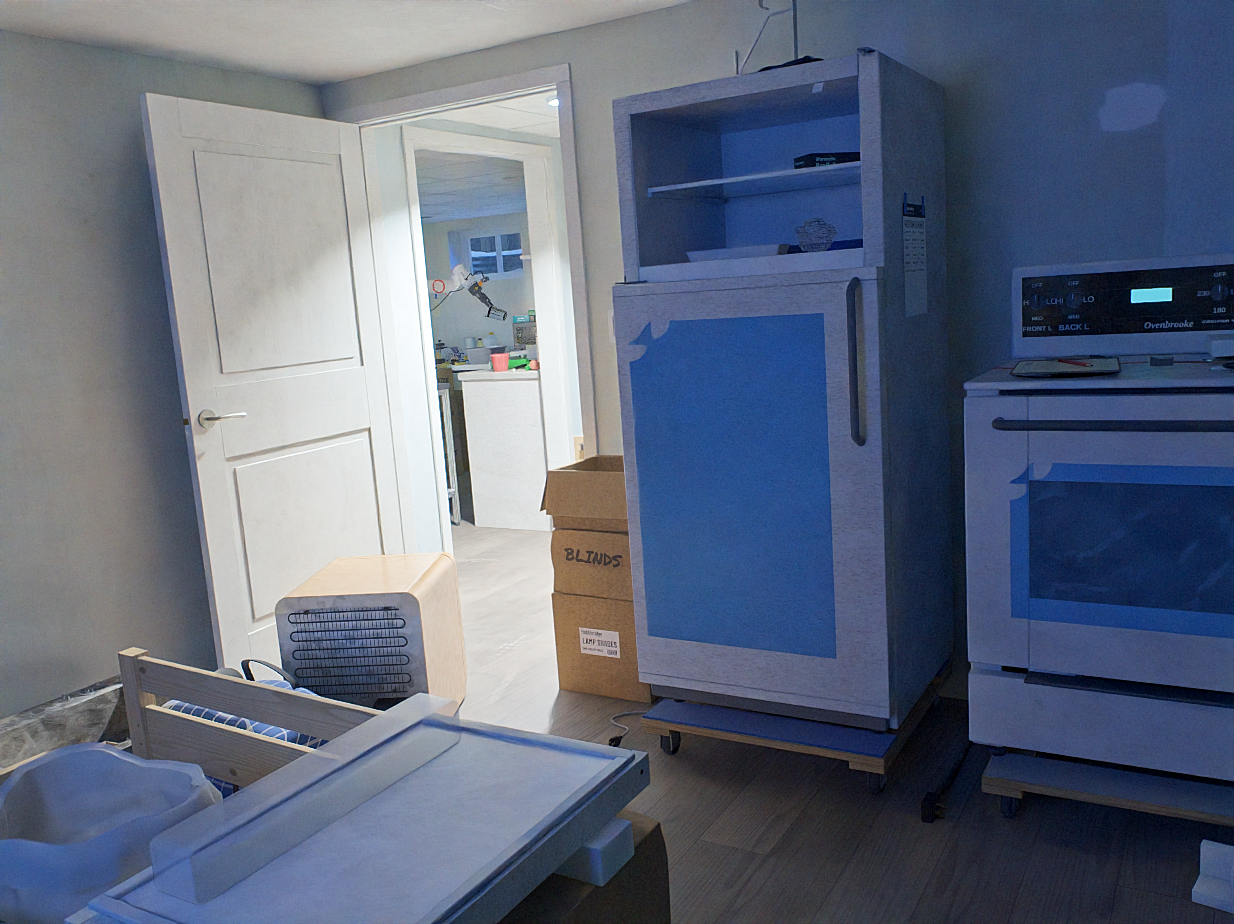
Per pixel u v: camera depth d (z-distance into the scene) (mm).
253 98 3828
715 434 2667
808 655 2643
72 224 3244
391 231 4467
